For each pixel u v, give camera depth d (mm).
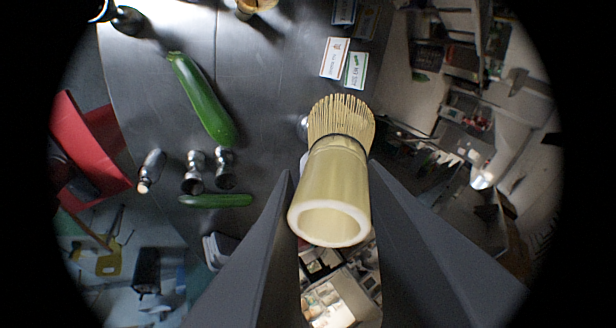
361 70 304
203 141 263
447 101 3375
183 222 333
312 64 284
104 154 160
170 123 209
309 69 288
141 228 1052
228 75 221
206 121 210
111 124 212
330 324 3041
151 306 985
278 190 55
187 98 205
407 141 1880
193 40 159
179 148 242
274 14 191
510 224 746
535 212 794
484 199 1635
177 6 117
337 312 3352
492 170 2651
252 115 289
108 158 168
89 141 132
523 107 1517
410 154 2180
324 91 338
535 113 1303
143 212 1000
